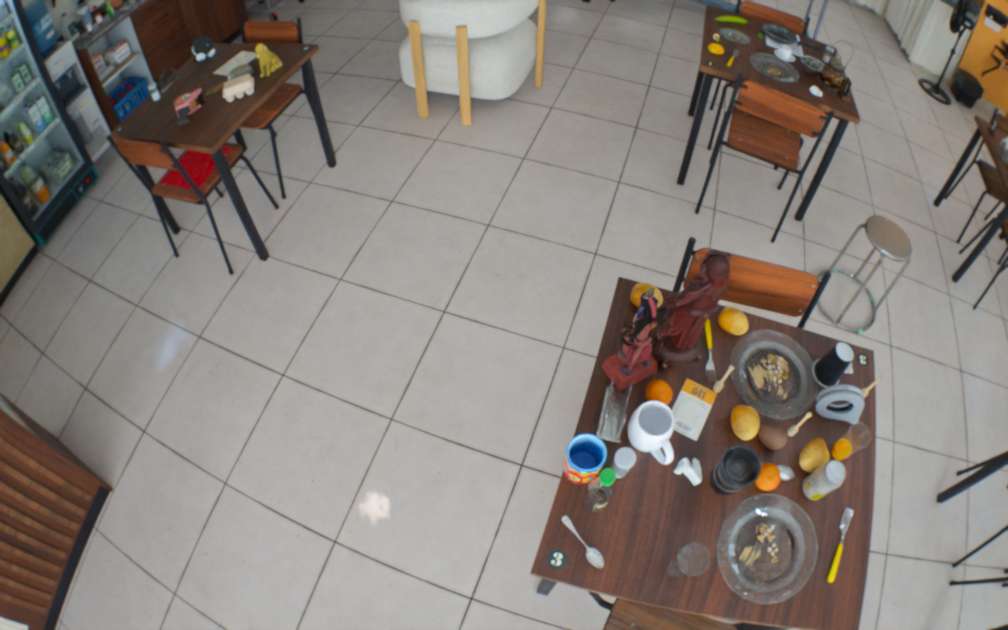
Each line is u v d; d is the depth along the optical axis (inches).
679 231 102.06
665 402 48.04
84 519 61.45
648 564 40.92
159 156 71.13
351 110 123.75
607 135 118.41
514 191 107.08
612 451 46.80
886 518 68.86
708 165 113.94
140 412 77.17
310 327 88.24
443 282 94.02
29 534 48.82
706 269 41.64
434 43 111.12
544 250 98.47
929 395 81.37
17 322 86.27
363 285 93.41
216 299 91.16
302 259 96.66
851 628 35.91
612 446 47.07
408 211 103.65
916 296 94.79
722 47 90.14
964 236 106.78
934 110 143.57
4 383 77.11
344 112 123.35
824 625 36.46
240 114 75.92
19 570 45.34
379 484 73.53
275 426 77.75
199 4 128.39
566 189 107.72
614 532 42.59
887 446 76.13
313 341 86.71
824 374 49.60
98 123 112.98
